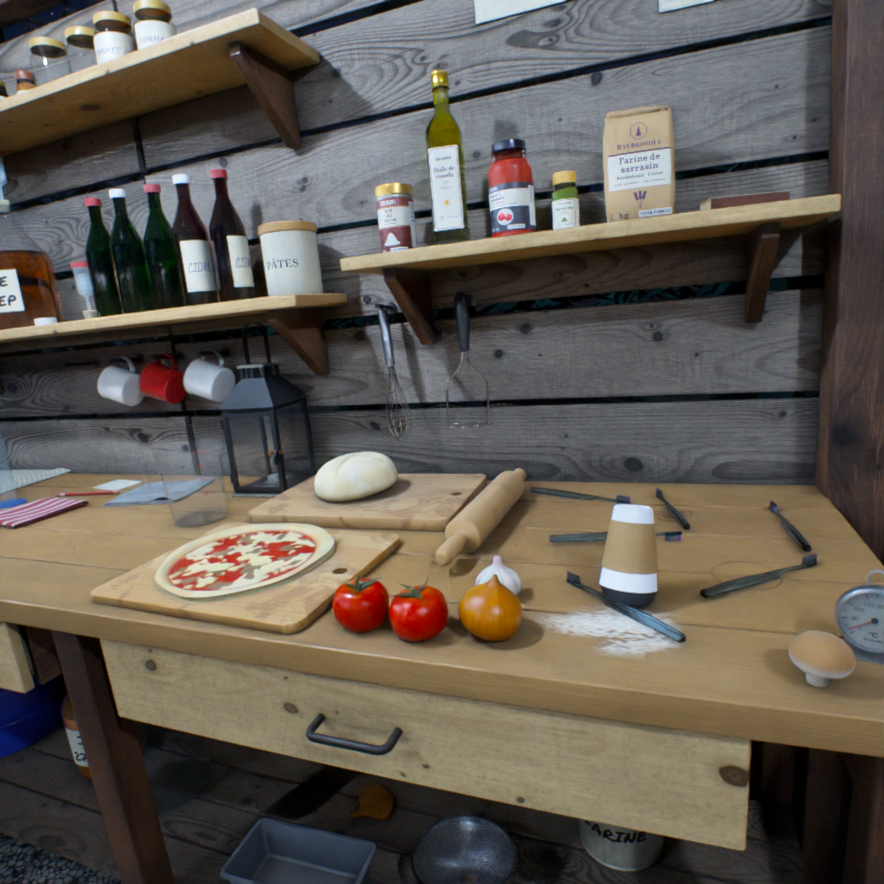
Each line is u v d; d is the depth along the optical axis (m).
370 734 0.667
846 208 0.849
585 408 1.140
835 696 0.494
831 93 0.883
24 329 1.344
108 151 1.386
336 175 1.203
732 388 1.042
